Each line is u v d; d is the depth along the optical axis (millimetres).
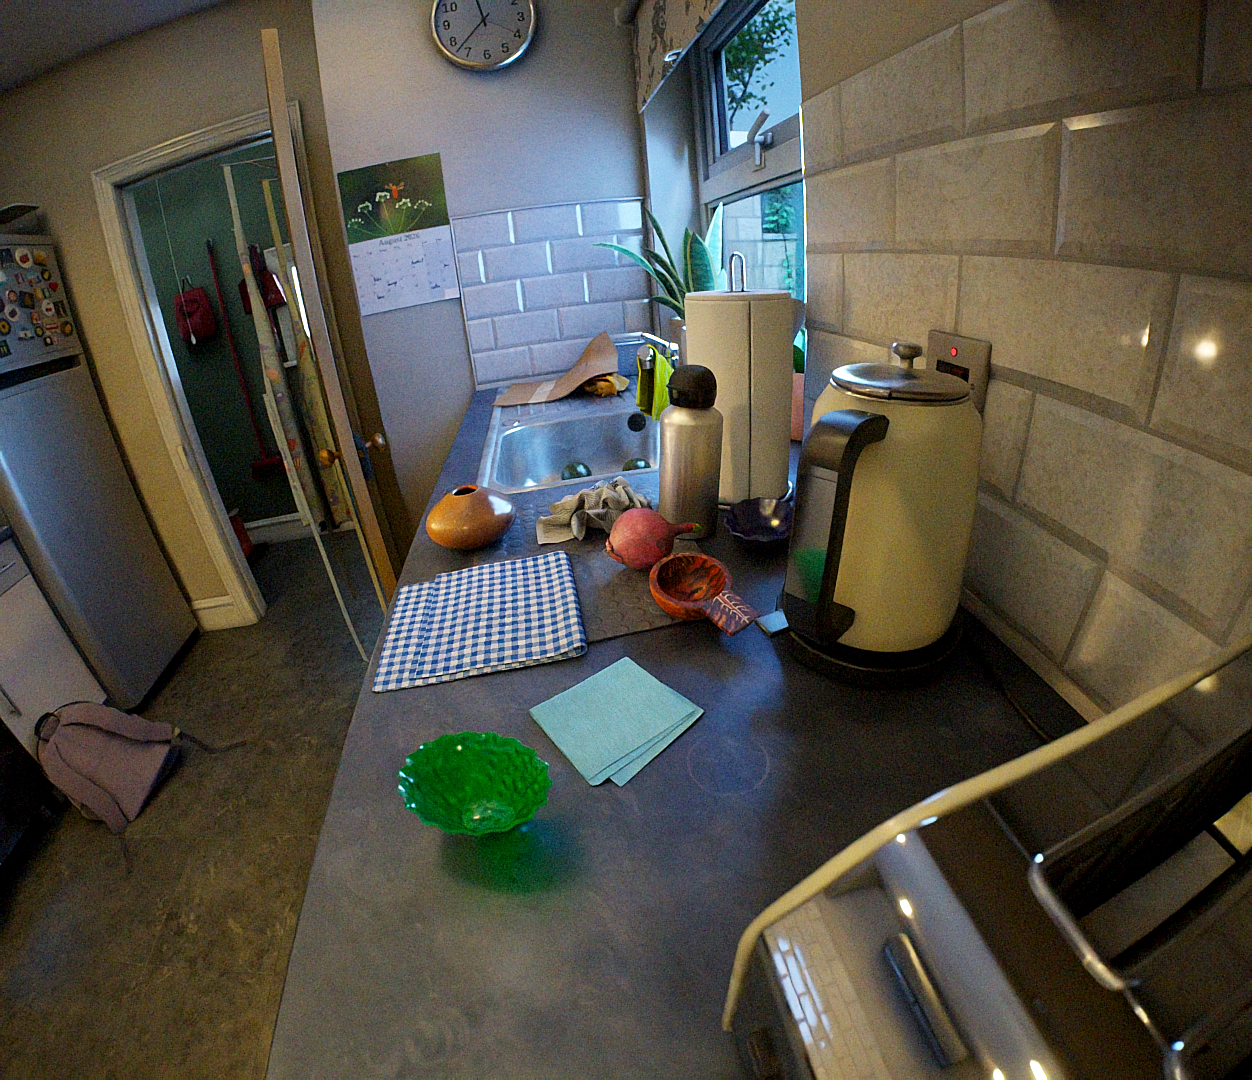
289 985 226
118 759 1263
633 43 1231
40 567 1267
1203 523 232
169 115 1224
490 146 1333
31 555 1242
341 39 1088
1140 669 286
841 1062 90
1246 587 208
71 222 1282
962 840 109
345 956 246
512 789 359
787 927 124
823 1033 98
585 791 355
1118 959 177
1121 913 130
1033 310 338
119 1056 647
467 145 1319
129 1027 706
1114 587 308
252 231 2183
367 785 364
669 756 376
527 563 631
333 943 252
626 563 578
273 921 1001
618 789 354
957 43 313
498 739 403
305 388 1418
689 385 579
